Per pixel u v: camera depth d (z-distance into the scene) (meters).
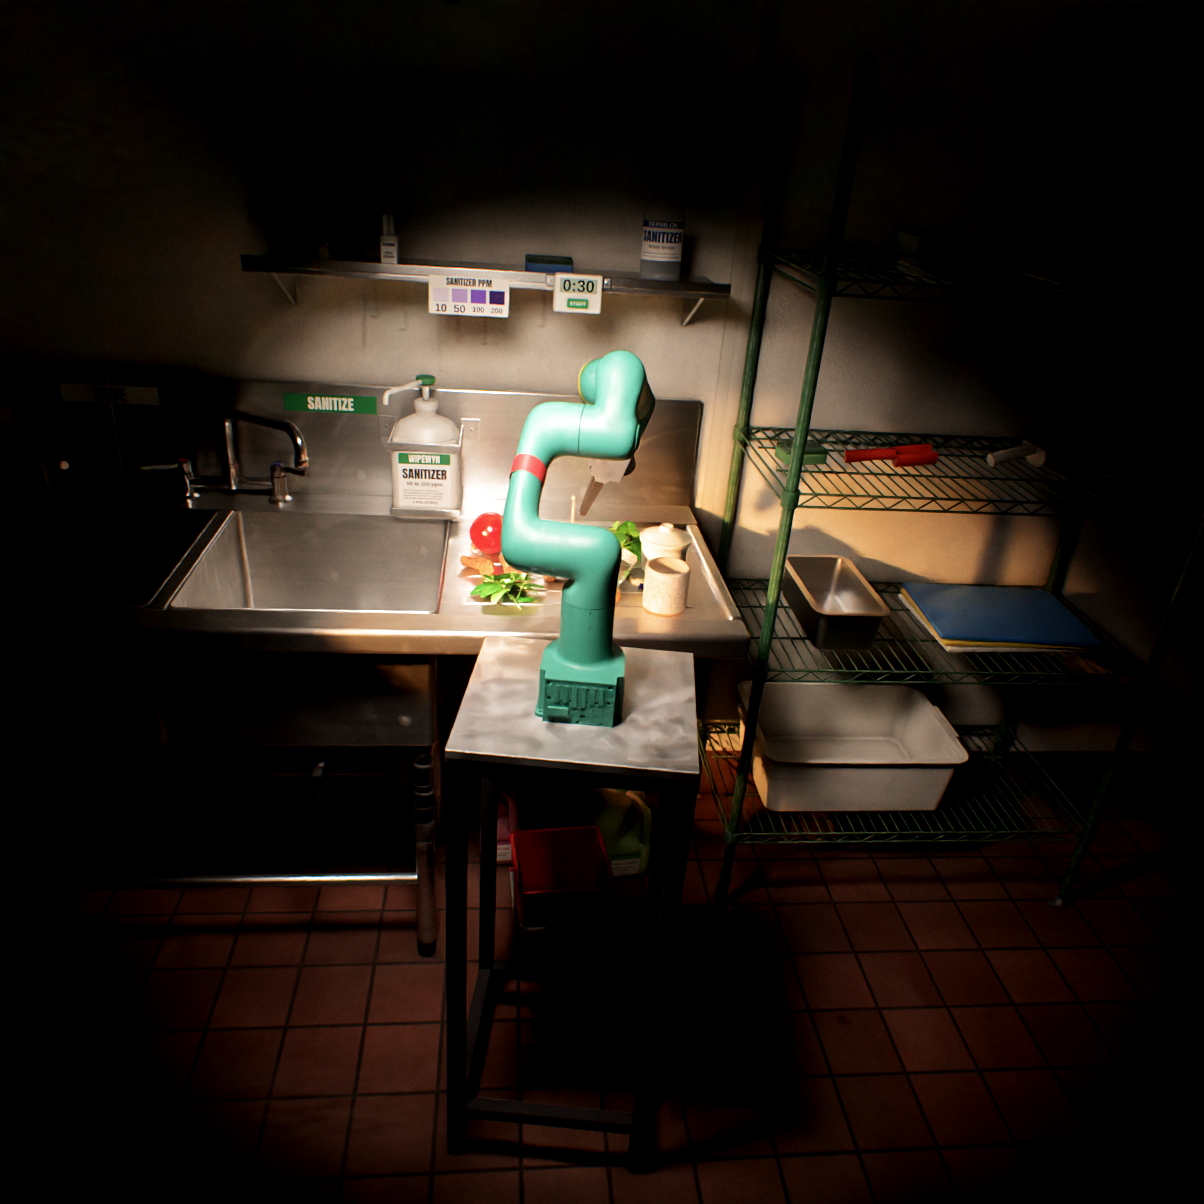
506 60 1.820
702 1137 1.769
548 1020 1.976
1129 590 2.526
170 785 2.513
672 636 1.666
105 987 1.970
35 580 2.060
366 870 2.330
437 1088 1.819
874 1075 1.916
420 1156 1.698
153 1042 1.863
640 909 2.279
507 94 1.847
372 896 2.254
